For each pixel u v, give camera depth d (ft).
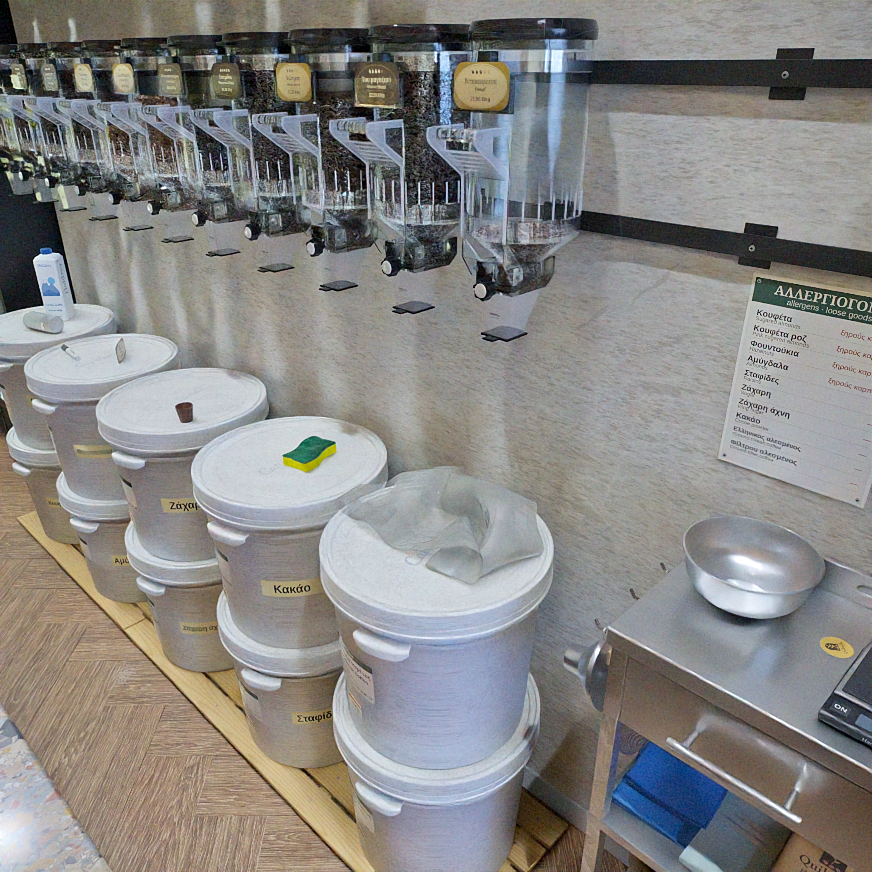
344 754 4.695
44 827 2.218
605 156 3.675
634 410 4.045
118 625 7.539
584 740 5.246
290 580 5.067
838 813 2.827
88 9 6.767
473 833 4.733
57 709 6.653
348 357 5.721
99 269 8.536
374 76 3.576
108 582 7.700
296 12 4.876
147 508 6.125
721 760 3.147
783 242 3.163
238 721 6.398
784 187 3.147
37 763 2.424
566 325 4.177
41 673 7.046
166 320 7.745
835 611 3.421
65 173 6.888
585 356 4.155
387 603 3.881
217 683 6.815
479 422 4.933
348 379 5.816
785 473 3.548
